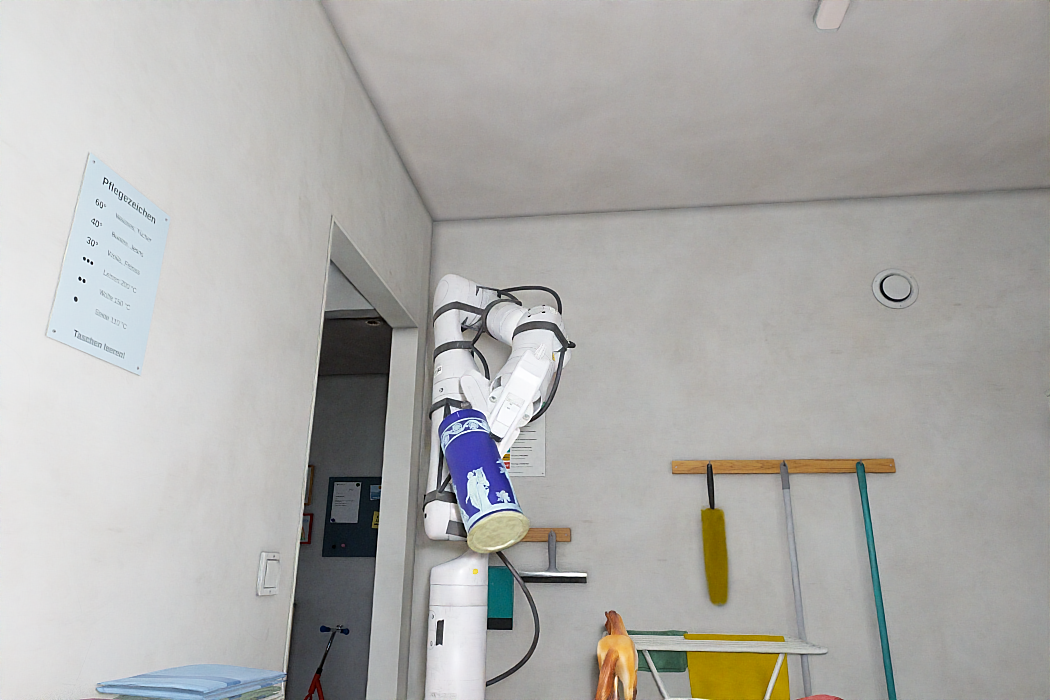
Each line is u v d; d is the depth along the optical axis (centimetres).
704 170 271.4
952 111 235.7
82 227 101.9
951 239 279.9
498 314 117.6
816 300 279.2
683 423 270.7
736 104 233.4
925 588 242.0
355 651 488.8
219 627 134.4
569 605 255.3
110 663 105.2
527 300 295.4
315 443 540.9
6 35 90.1
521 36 205.1
